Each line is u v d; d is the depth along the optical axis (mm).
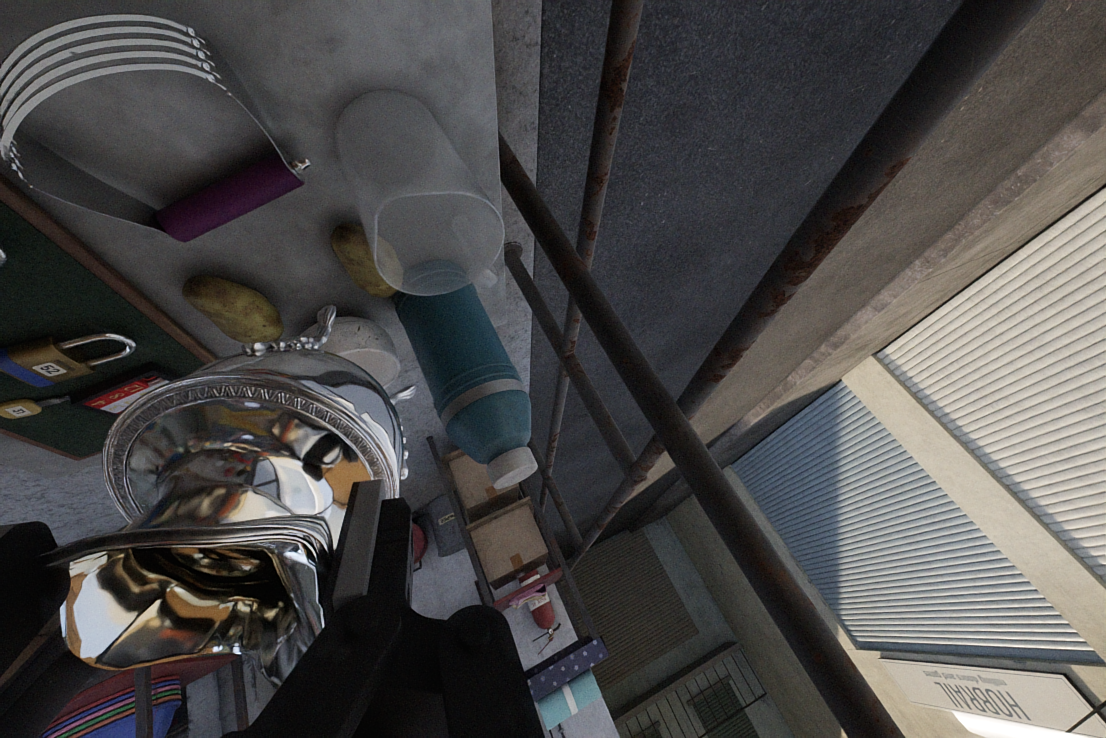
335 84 398
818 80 1519
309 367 146
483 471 2377
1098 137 2670
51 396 517
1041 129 2604
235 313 483
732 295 2624
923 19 1518
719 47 1247
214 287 466
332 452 141
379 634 80
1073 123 2660
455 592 3226
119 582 125
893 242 3054
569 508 6023
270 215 464
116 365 517
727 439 6576
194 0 328
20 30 311
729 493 601
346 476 144
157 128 375
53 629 1916
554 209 1443
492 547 2208
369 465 146
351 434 141
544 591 2247
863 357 5350
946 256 3368
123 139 372
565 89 1138
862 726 501
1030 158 2843
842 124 1767
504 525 2256
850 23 1392
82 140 364
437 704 78
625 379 694
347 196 481
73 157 370
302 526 95
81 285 434
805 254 466
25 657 1830
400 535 107
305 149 429
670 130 1398
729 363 646
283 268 518
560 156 1290
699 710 10810
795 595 548
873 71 1607
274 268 513
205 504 116
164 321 498
